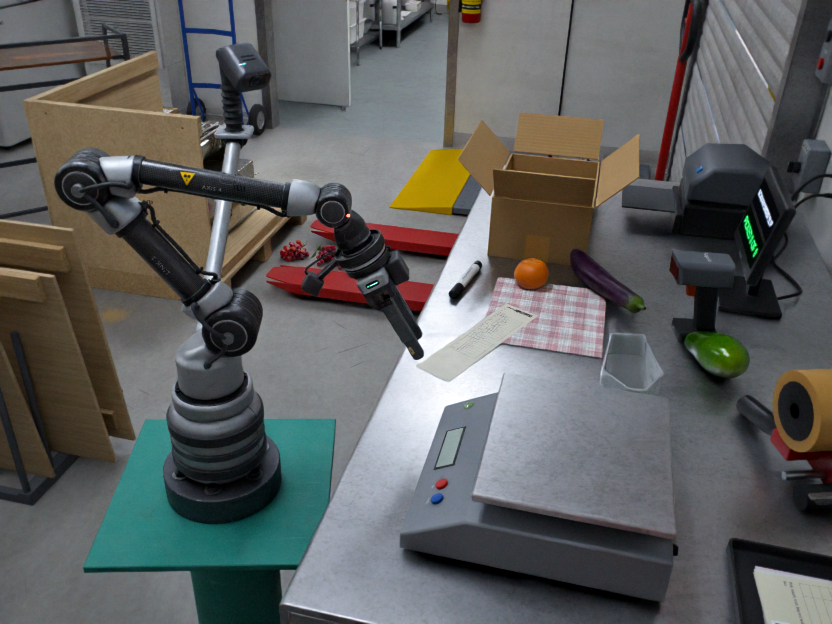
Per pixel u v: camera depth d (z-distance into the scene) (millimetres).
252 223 3665
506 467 897
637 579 852
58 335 2056
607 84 4647
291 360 2893
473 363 1276
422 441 1105
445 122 4986
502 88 4806
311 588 880
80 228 3199
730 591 891
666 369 1276
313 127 5365
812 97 1863
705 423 1155
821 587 890
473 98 4879
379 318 3170
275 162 4742
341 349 2964
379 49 7560
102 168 951
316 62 5696
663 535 821
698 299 1322
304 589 879
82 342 2214
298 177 4531
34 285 1939
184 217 3049
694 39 2542
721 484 1043
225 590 1253
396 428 1128
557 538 855
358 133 5273
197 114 5218
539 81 4733
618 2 4419
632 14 4432
